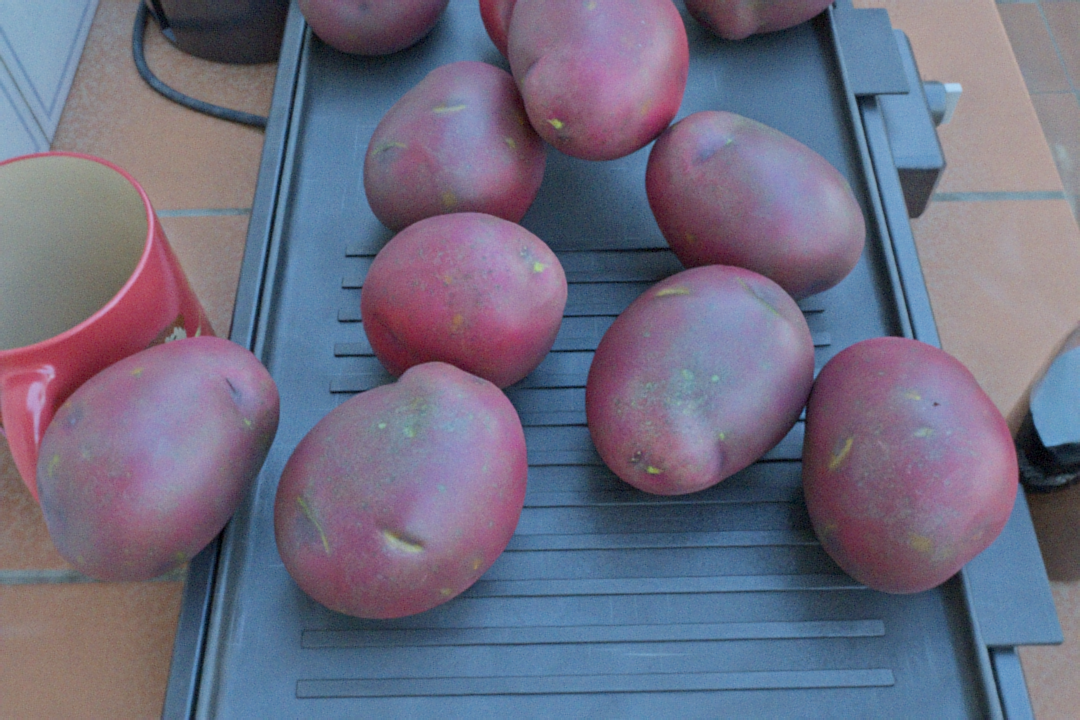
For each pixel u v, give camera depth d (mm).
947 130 578
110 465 321
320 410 415
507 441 341
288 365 426
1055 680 416
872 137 486
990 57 609
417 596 332
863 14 520
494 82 425
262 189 475
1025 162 565
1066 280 522
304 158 486
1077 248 533
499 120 412
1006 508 329
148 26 636
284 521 334
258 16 586
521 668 359
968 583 362
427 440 329
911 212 518
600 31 387
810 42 525
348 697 354
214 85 607
